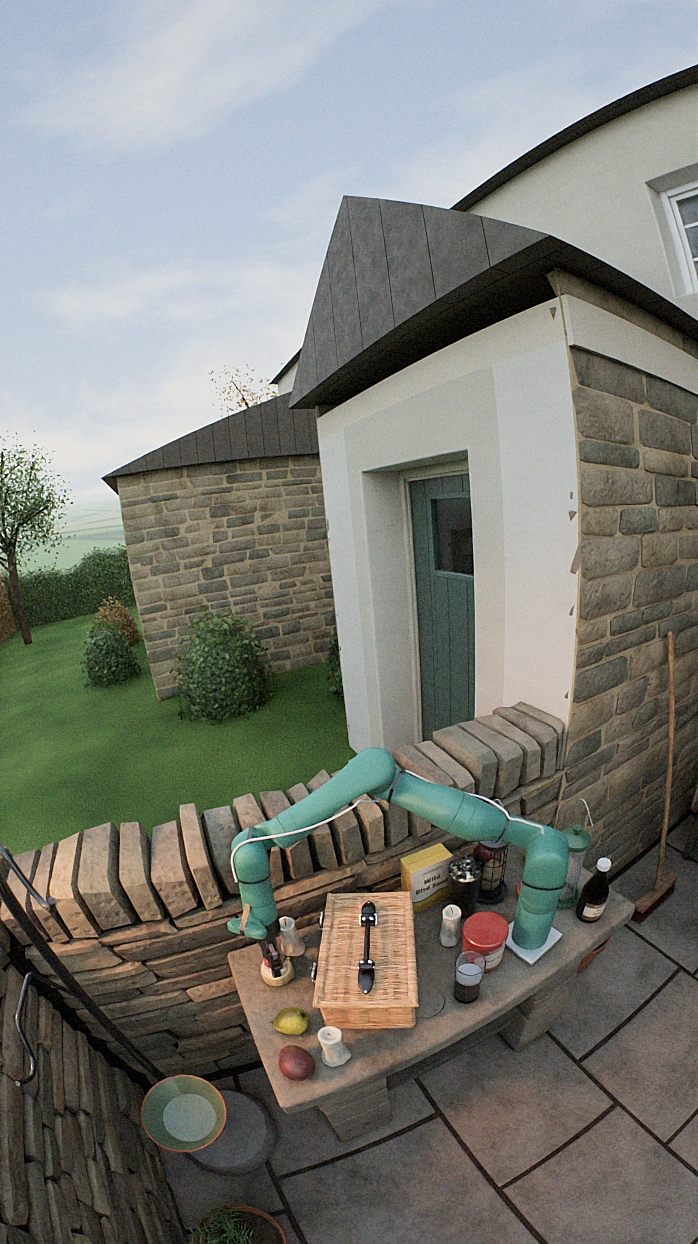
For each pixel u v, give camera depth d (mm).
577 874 1030
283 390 7597
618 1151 692
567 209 1894
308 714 3999
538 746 1324
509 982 833
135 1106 881
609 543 1218
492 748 1301
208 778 3094
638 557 1314
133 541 4059
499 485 1415
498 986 829
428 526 2304
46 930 797
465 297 1172
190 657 3936
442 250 1085
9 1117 387
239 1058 1179
